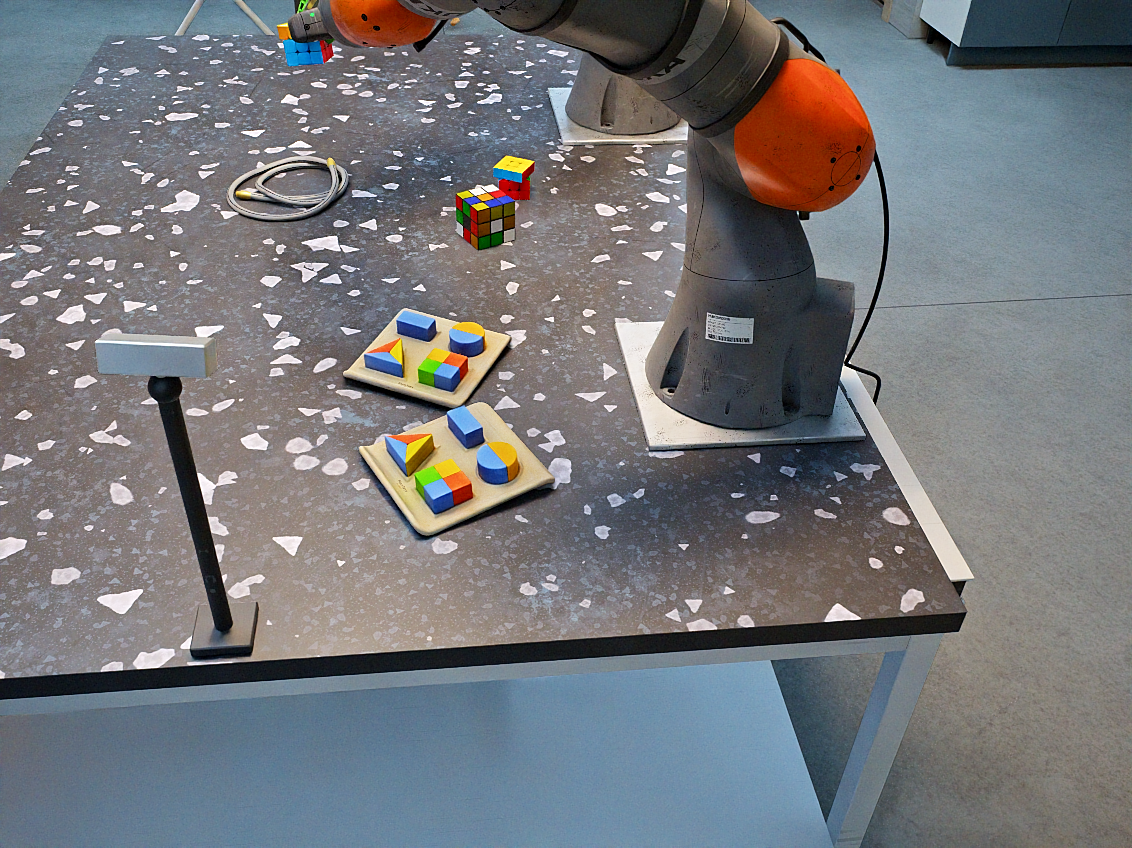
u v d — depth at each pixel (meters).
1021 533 2.276
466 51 2.463
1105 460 2.485
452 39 2.526
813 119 1.093
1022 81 4.509
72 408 1.352
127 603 1.097
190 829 1.420
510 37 2.552
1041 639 2.041
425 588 1.129
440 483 1.210
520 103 2.221
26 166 1.901
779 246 1.281
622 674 1.651
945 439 2.527
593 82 2.069
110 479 1.247
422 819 1.444
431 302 1.585
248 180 1.888
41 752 1.505
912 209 3.499
